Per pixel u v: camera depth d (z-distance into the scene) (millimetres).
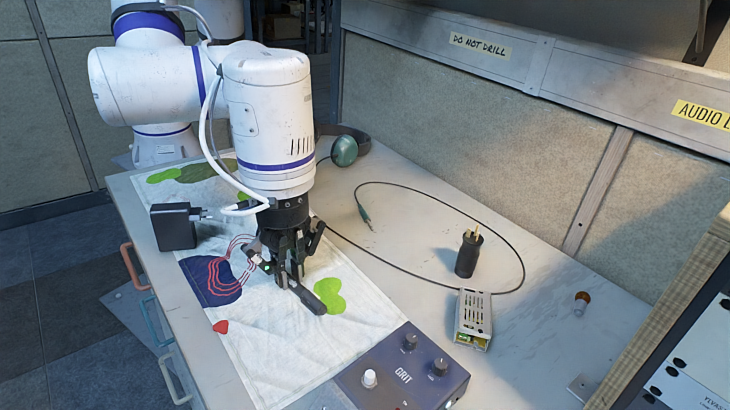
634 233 662
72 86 1686
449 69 866
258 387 487
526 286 674
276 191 492
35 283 1541
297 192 505
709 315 325
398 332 516
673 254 625
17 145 1664
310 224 599
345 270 669
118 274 1613
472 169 894
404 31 924
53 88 1649
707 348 333
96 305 1477
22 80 1576
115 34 521
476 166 883
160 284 613
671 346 358
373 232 764
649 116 590
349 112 1207
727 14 526
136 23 510
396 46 961
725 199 554
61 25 1571
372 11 989
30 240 1737
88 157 1854
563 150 716
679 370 355
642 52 615
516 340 578
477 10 817
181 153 1158
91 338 1361
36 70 1588
